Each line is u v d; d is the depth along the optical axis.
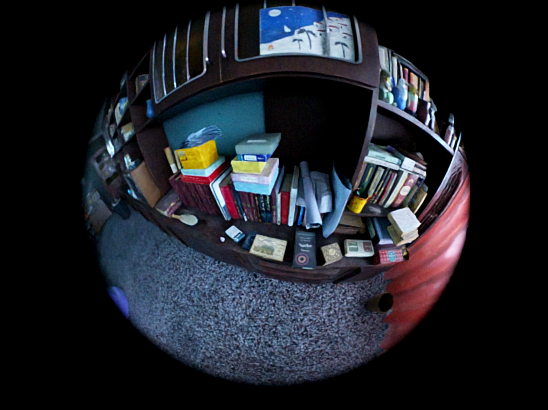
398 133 0.372
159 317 0.399
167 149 0.701
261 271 0.800
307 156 0.621
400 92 0.142
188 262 1.059
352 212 0.478
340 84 0.220
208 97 0.373
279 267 0.583
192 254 1.149
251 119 0.559
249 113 0.538
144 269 0.791
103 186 1.093
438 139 0.131
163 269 0.901
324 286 0.901
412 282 0.376
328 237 0.602
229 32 0.107
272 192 0.534
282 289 0.919
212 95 0.354
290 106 0.469
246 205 0.617
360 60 0.118
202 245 0.763
